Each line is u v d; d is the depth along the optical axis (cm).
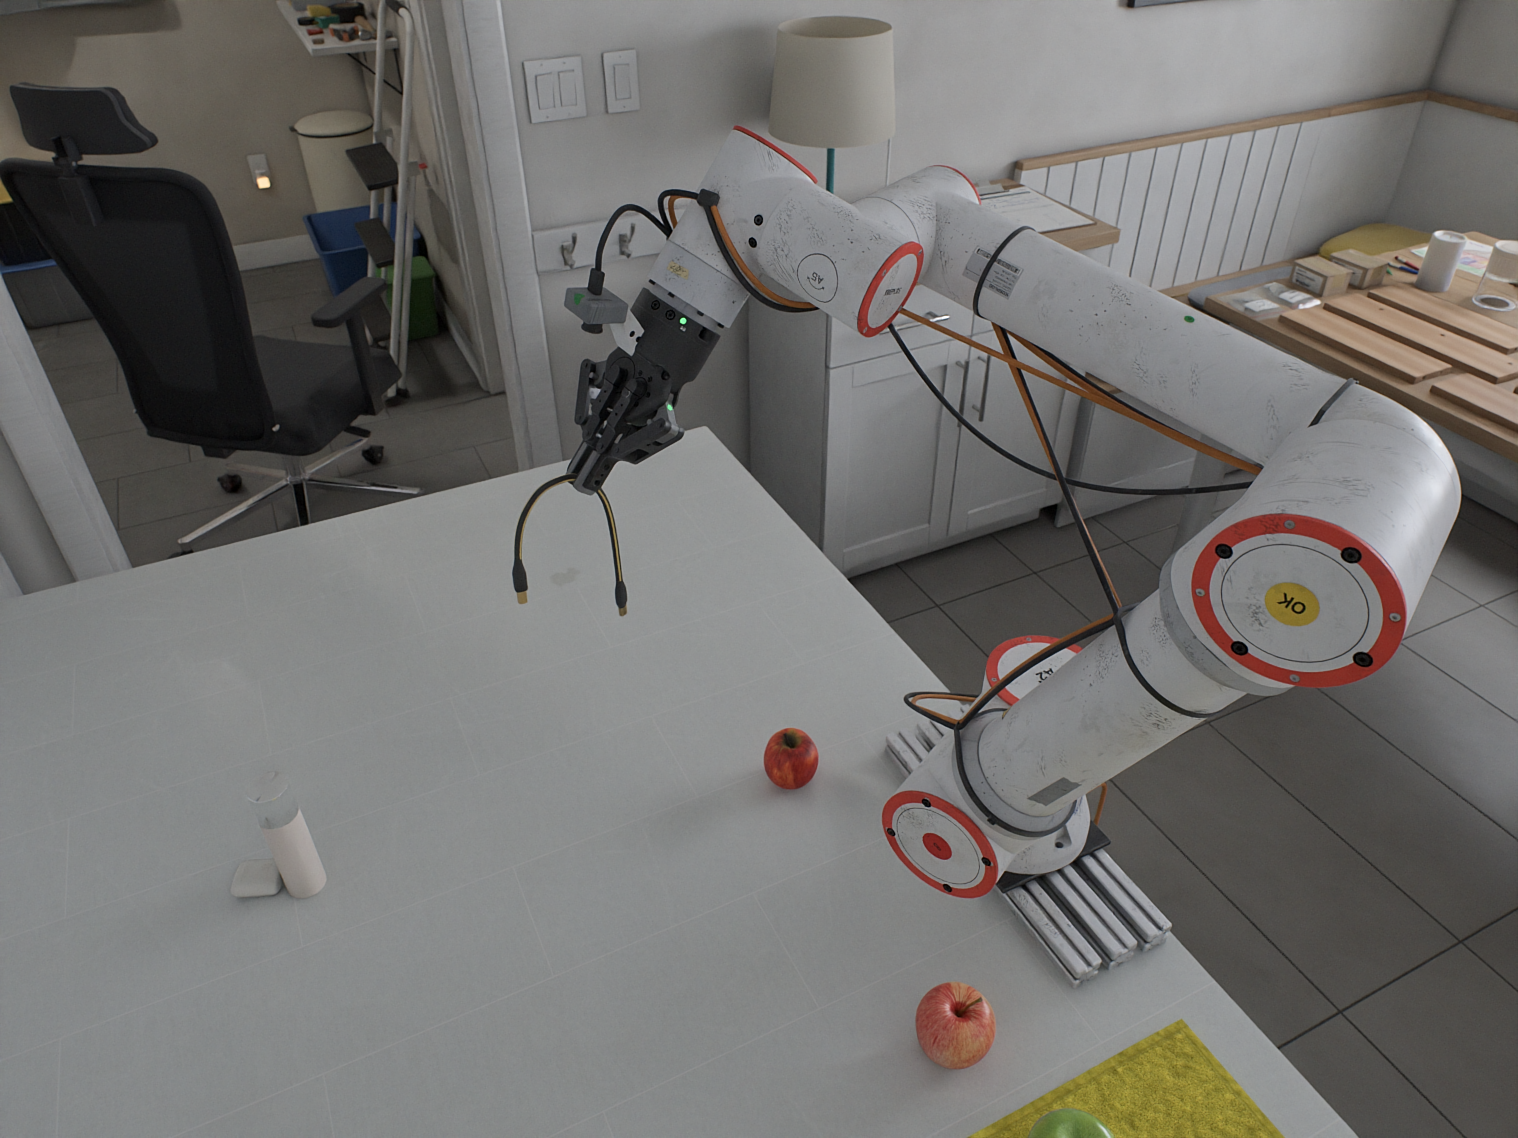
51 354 393.3
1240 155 301.6
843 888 113.6
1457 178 321.4
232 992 104.8
